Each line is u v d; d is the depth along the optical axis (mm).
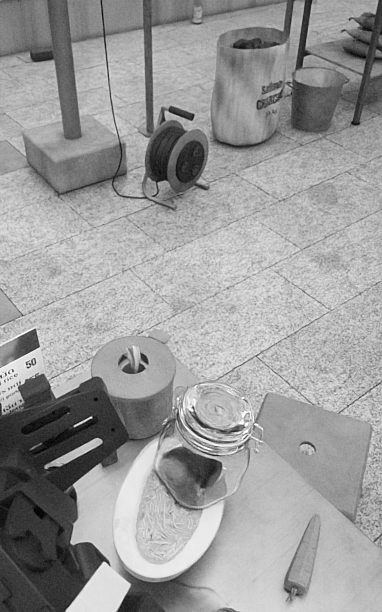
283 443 1187
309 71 2936
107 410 361
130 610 262
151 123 2855
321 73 2937
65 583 261
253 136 2748
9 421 349
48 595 243
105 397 359
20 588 241
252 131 2728
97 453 367
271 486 868
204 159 2419
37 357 841
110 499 848
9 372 819
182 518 755
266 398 1272
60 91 2351
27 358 828
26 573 243
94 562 354
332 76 2915
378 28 2670
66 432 379
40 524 274
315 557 790
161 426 931
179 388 755
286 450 1175
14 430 351
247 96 2602
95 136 2507
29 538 262
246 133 2728
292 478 879
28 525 264
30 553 253
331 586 761
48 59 3624
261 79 2573
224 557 788
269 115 2723
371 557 790
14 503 270
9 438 351
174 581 763
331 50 3110
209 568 776
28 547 256
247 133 2730
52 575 258
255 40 2691
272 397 1273
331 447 1182
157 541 725
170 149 2263
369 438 1202
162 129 2311
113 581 263
